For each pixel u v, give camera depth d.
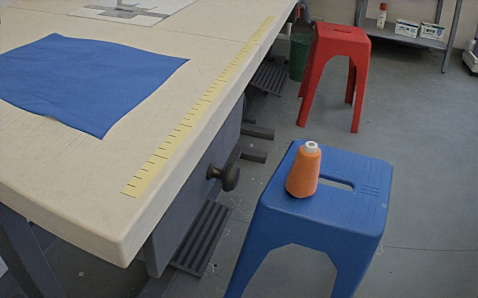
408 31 2.541
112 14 0.623
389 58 2.628
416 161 1.413
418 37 2.553
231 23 0.609
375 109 1.869
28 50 0.453
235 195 1.246
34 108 0.318
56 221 0.209
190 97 0.365
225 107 0.380
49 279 0.474
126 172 0.251
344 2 3.039
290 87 2.089
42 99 0.336
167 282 0.813
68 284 0.803
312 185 0.609
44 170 0.240
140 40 0.511
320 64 1.583
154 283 0.805
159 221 0.257
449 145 1.512
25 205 0.219
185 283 0.871
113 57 0.447
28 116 0.306
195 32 0.555
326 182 1.315
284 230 0.607
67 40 0.496
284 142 1.572
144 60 0.443
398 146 1.532
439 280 0.788
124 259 0.199
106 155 0.268
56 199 0.215
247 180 1.327
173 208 0.281
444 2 2.692
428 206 1.132
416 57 2.692
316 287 0.852
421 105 1.916
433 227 1.022
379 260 0.923
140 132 0.301
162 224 0.262
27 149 0.260
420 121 1.743
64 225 0.206
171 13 0.646
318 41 1.560
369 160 0.734
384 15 2.639
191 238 0.935
